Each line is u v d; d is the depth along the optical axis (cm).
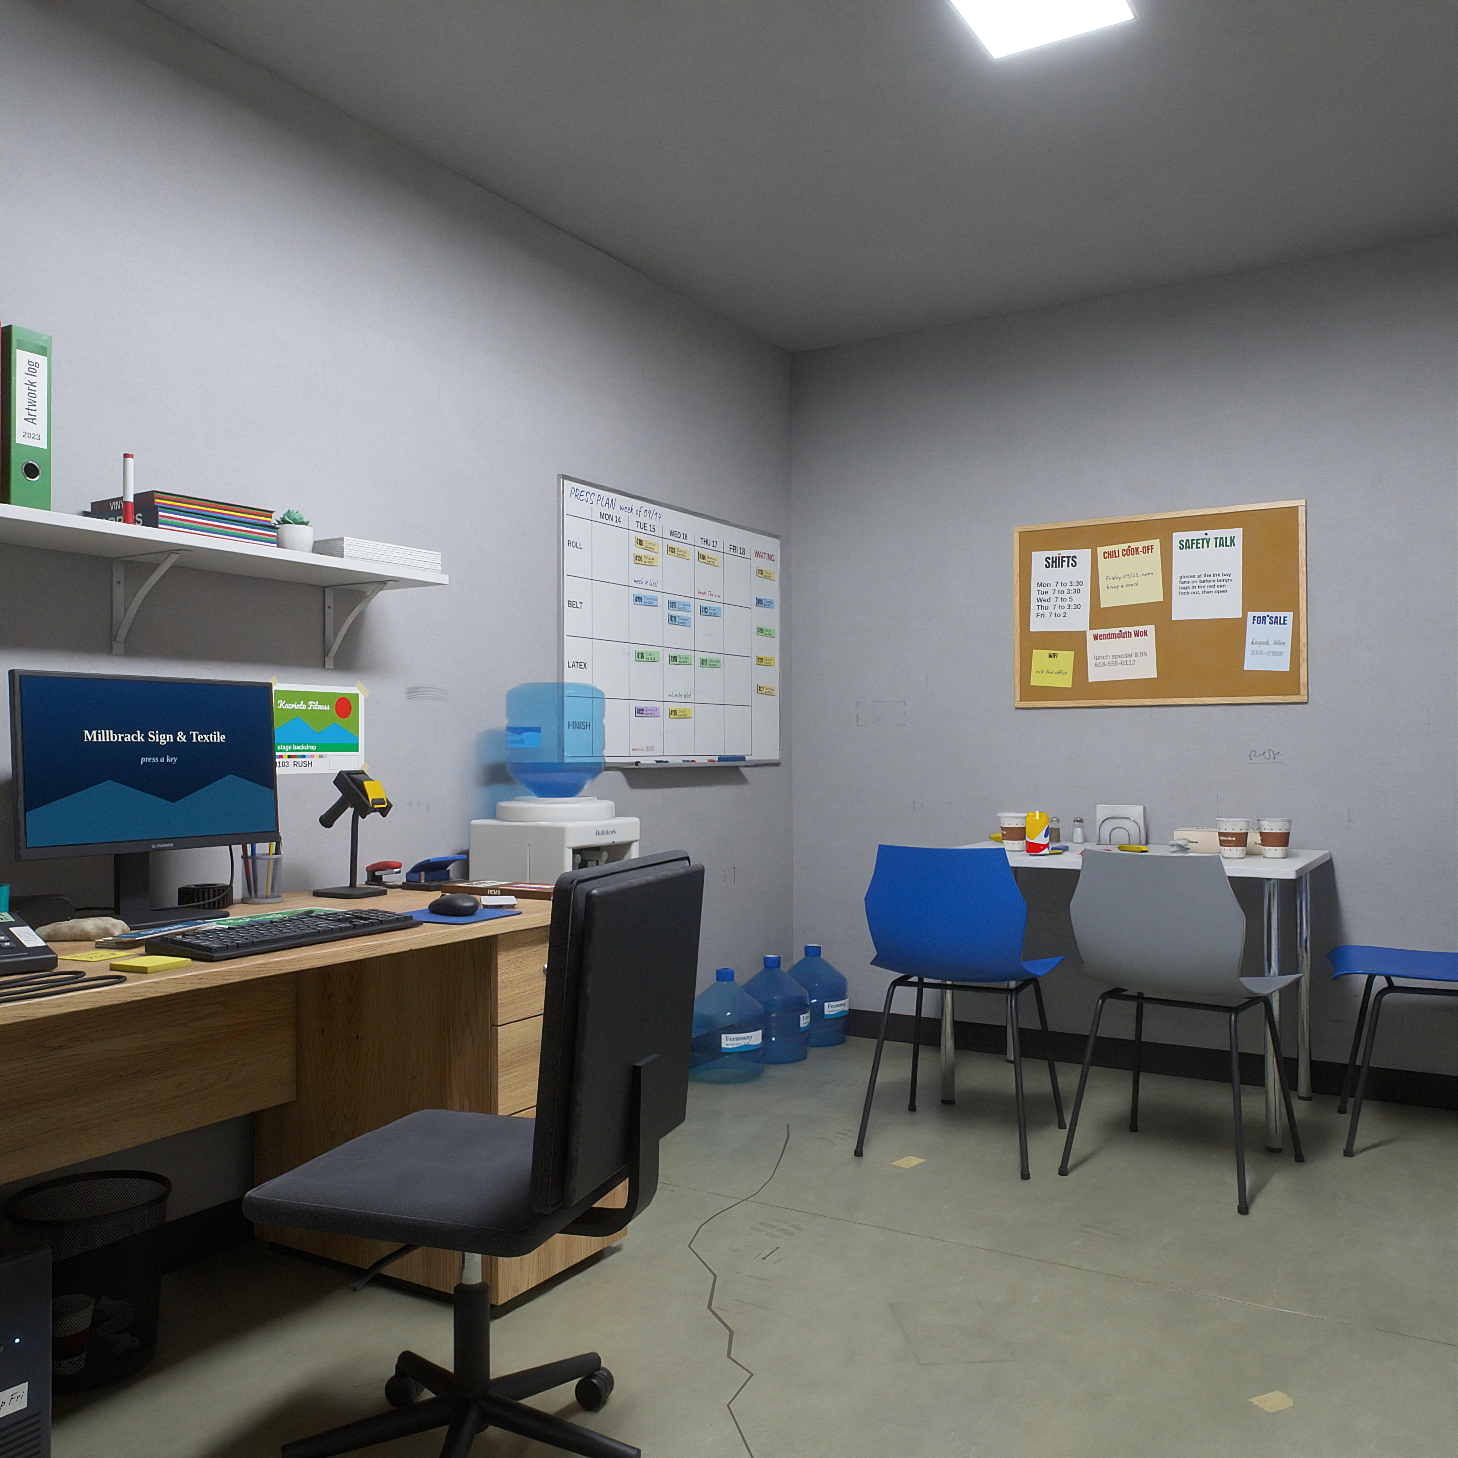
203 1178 270.5
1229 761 410.5
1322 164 335.6
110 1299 233.5
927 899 331.4
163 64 265.5
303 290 295.5
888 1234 282.2
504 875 322.7
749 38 275.2
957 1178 318.8
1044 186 348.1
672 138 320.0
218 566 266.5
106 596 253.4
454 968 245.5
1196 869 302.6
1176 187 349.0
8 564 237.0
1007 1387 214.4
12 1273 184.6
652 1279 258.6
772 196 353.8
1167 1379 216.9
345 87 294.9
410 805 322.2
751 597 464.5
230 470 278.2
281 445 289.8
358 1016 258.6
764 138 320.2
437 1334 234.6
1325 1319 240.0
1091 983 432.3
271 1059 262.4
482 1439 198.8
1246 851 378.5
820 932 484.9
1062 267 406.8
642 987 178.8
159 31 264.8
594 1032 164.7
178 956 197.3
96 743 227.9
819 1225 287.7
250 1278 259.8
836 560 483.2
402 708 320.3
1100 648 430.7
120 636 254.3
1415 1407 207.4
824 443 486.4
